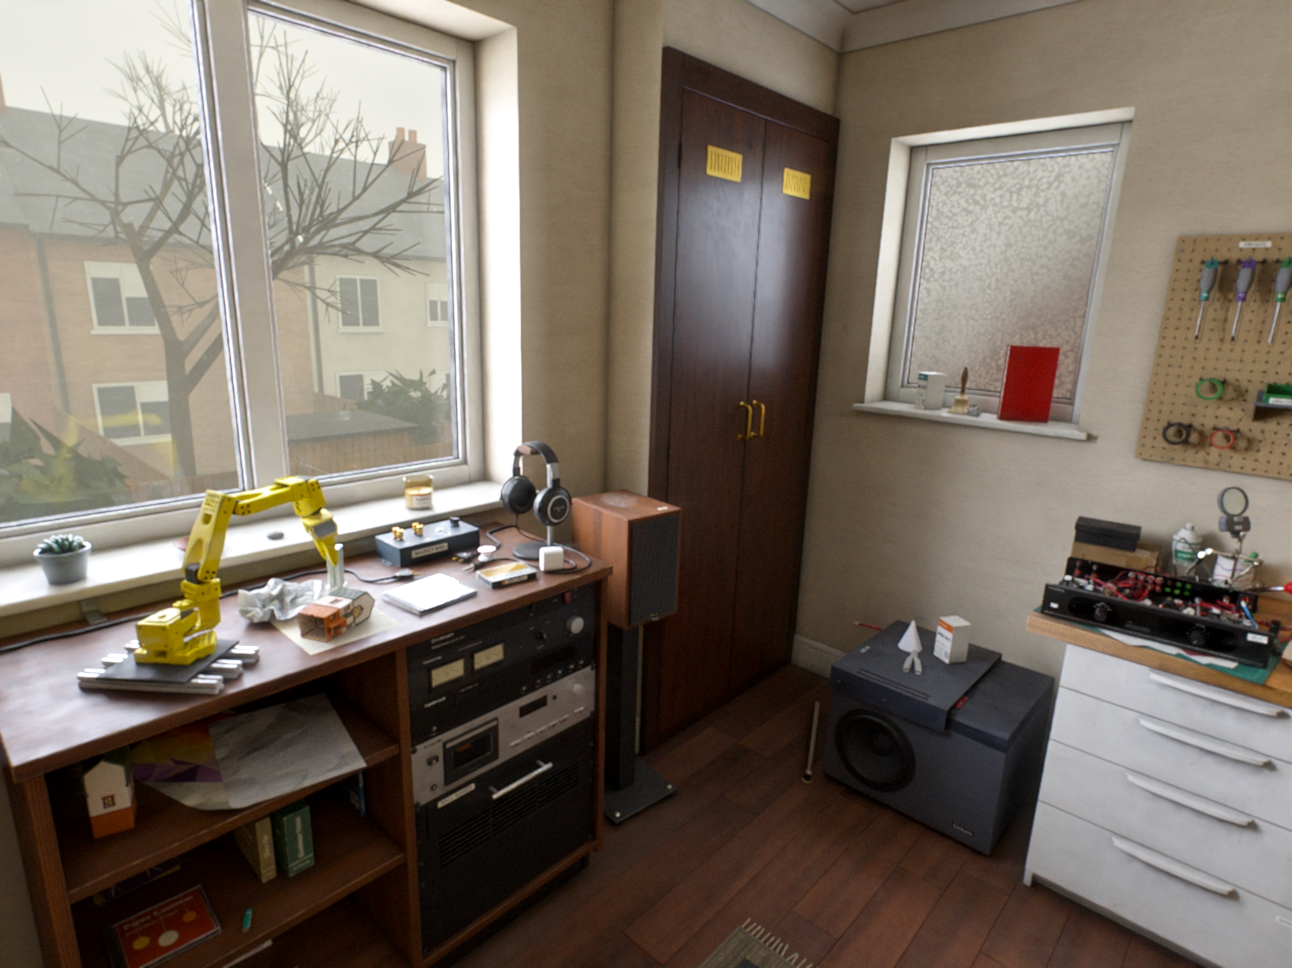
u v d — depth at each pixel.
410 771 1.360
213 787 1.201
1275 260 1.807
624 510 1.928
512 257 1.913
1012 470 2.327
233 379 1.633
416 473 1.993
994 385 2.502
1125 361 2.073
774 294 2.429
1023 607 2.370
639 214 2.022
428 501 1.829
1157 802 1.635
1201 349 1.934
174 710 1.032
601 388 2.204
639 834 2.019
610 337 2.175
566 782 1.879
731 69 2.097
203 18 1.458
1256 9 1.776
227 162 1.522
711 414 2.294
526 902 1.746
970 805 1.970
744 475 2.498
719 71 2.025
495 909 1.609
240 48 1.501
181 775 1.226
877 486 2.652
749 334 2.366
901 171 2.514
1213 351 1.918
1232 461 1.927
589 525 1.979
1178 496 2.038
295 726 1.376
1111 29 1.976
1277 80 1.771
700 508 2.344
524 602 1.483
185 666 1.102
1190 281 1.927
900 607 2.666
